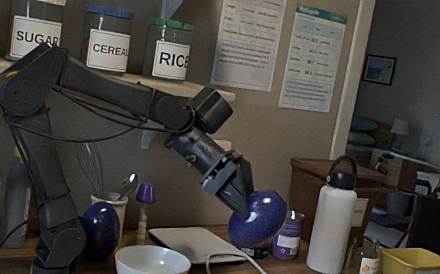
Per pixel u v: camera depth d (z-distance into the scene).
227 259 1.318
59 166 0.961
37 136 0.918
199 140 1.068
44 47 0.956
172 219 1.548
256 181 1.689
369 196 1.621
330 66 1.755
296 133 1.738
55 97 1.293
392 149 6.635
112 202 1.285
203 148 1.064
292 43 1.649
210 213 1.618
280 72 1.650
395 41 6.933
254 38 1.569
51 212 0.958
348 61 1.791
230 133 1.596
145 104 1.006
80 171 1.367
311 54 1.700
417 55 6.672
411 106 6.705
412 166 6.362
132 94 0.989
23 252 1.204
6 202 1.206
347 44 1.778
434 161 6.426
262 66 1.606
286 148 1.728
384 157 3.902
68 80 0.927
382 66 7.064
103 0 1.307
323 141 1.812
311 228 1.593
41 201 0.952
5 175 1.268
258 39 1.577
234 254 1.348
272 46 1.610
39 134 0.904
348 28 1.766
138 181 1.463
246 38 1.554
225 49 1.523
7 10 1.195
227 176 1.015
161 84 1.194
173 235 1.420
